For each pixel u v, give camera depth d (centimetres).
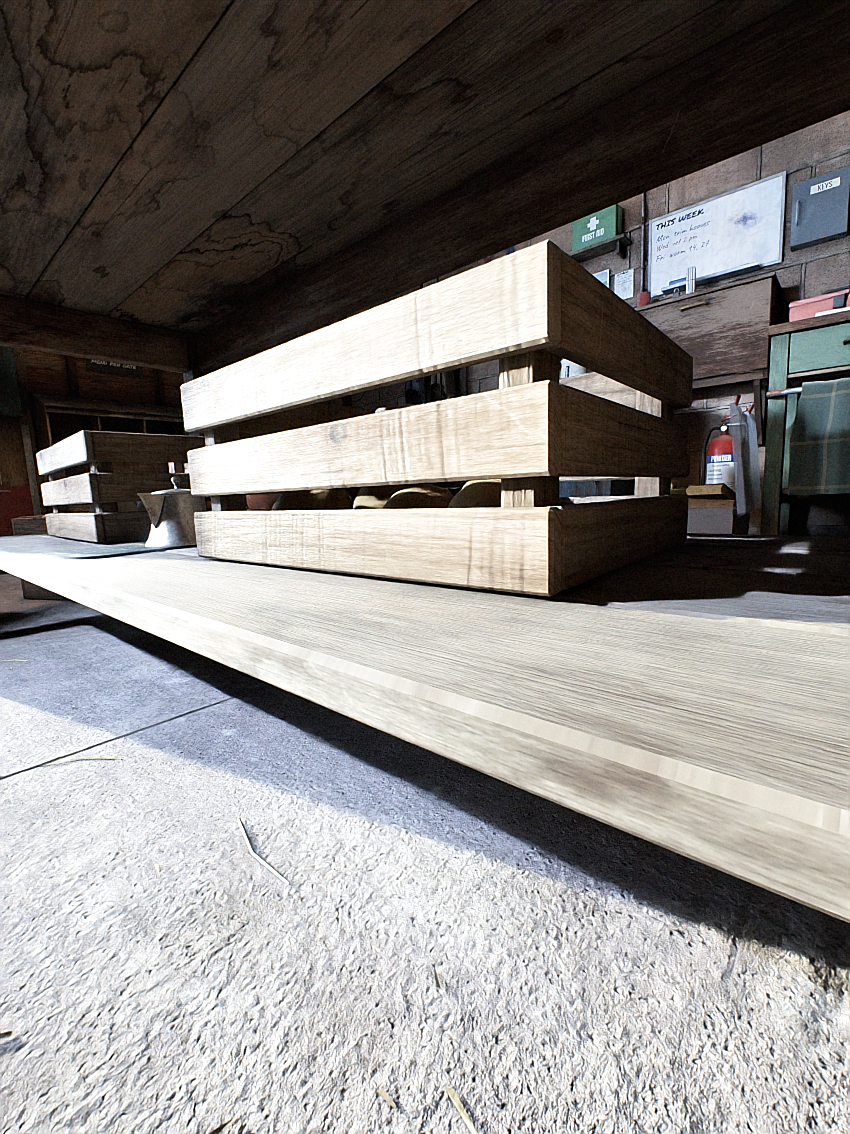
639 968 28.1
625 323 29.3
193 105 56.0
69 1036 25.4
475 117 59.7
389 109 58.0
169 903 34.0
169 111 56.7
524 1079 22.9
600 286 26.1
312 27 47.2
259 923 32.1
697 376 232.6
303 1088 22.9
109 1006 26.9
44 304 108.2
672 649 16.8
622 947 29.4
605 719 11.9
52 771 51.7
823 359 180.3
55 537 96.7
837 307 189.4
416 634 19.8
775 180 221.9
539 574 24.2
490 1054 24.0
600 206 62.6
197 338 131.3
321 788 47.1
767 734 10.9
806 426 179.7
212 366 130.1
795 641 17.1
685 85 52.5
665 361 36.1
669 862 36.0
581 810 11.3
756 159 226.4
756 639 17.4
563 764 11.4
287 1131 21.3
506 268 23.1
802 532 234.6
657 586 27.3
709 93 51.2
